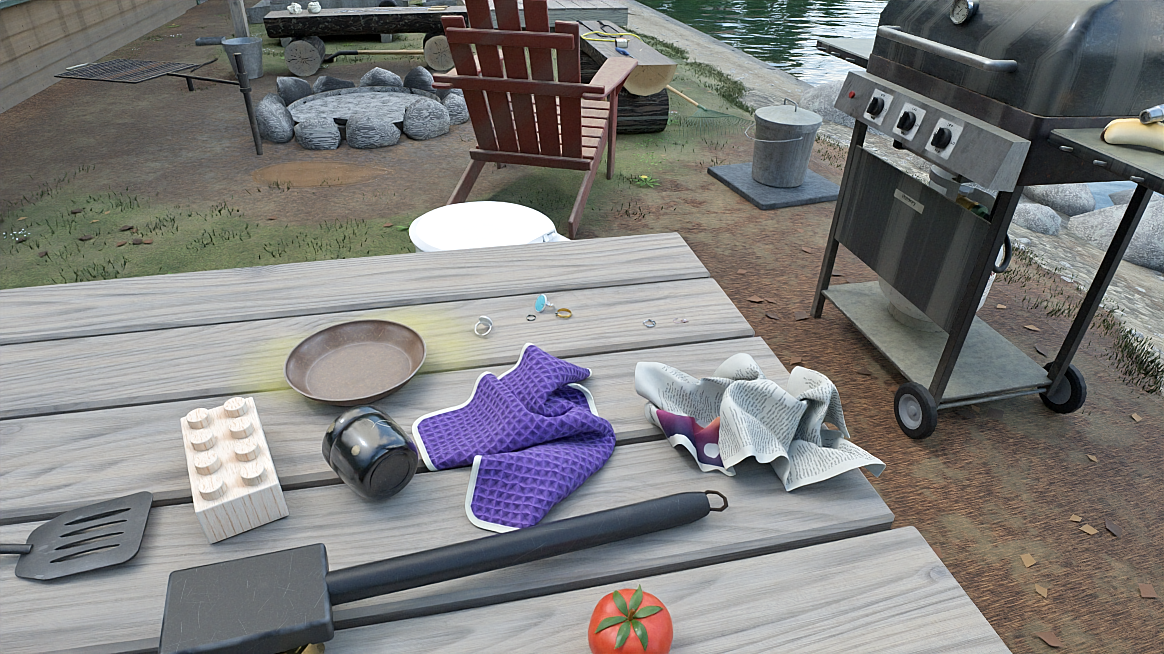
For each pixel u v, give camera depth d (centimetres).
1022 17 132.3
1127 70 126.3
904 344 190.7
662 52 612.5
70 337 77.5
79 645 44.8
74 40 519.2
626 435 65.2
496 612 48.5
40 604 47.3
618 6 617.9
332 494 57.6
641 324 81.5
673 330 80.6
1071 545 143.7
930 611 48.9
